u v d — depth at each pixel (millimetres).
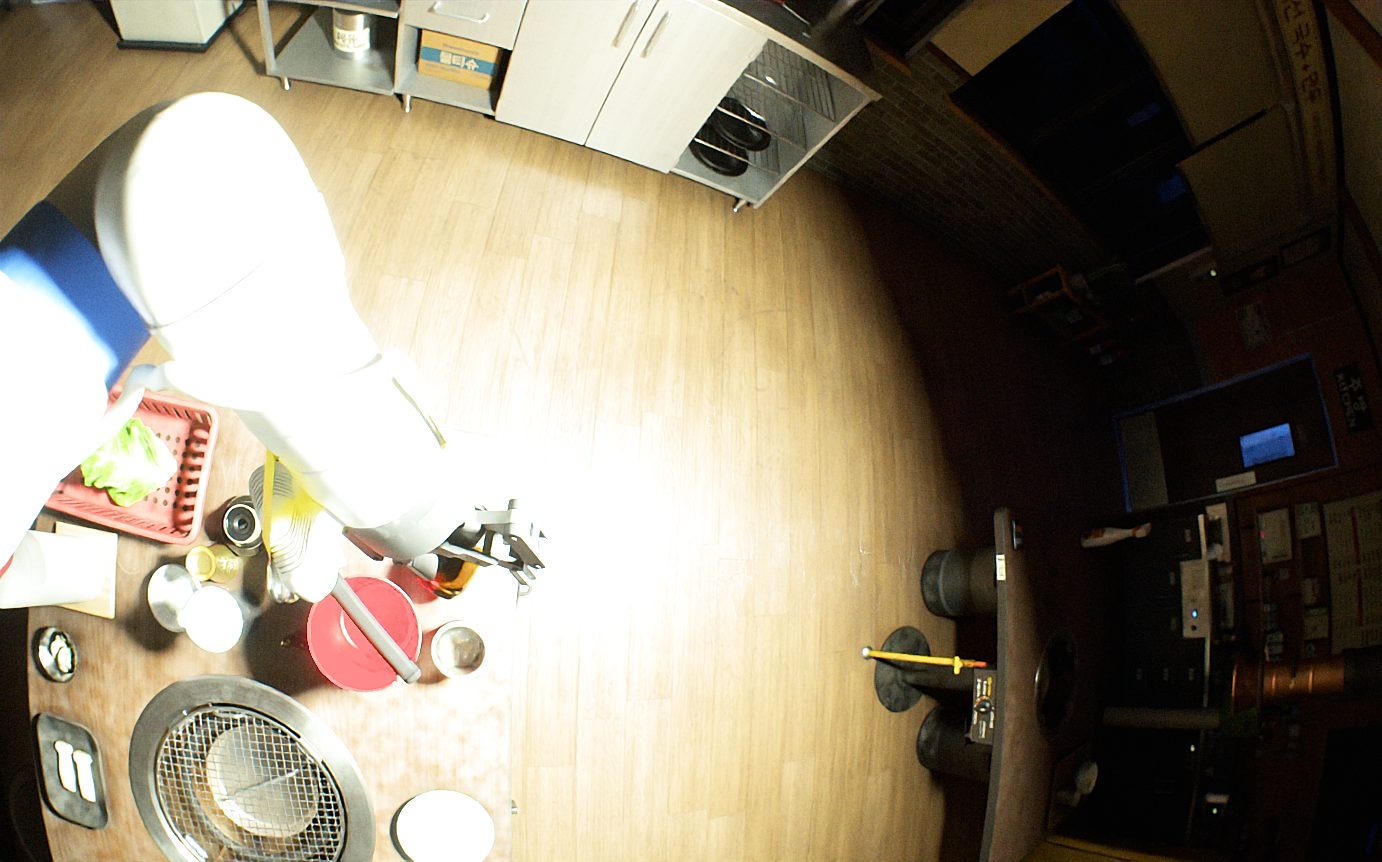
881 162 2392
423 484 234
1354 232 1466
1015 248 2916
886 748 1784
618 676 1402
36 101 673
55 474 79
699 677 1517
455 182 1544
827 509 1931
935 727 1834
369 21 1213
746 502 1767
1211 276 2595
